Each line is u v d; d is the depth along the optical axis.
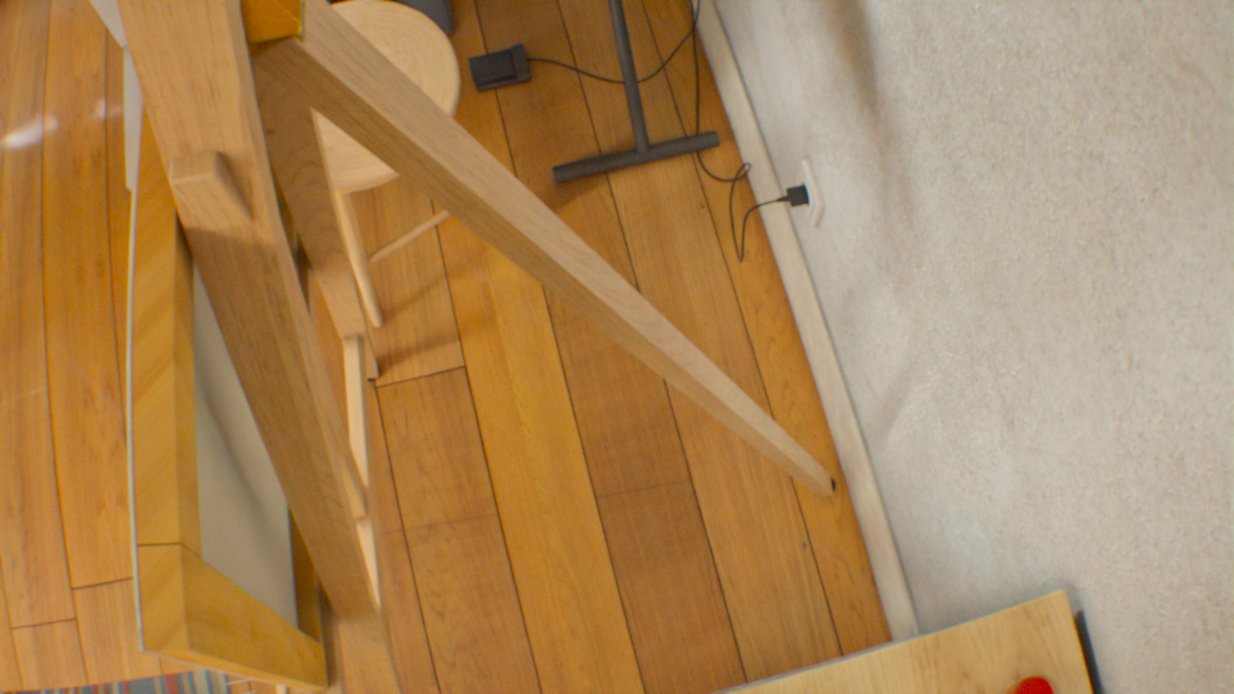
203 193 0.383
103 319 1.864
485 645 1.668
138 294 0.397
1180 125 0.631
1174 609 0.762
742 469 1.757
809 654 1.654
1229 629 0.674
